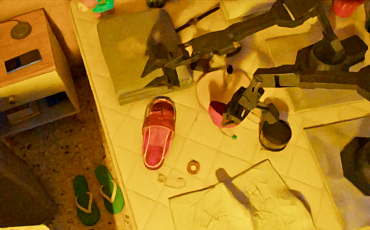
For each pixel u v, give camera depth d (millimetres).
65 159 1668
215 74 1203
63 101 1657
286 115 1128
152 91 1143
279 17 889
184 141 1081
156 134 1081
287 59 1249
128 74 1125
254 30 904
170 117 1058
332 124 1096
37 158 1673
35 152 1691
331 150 1045
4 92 1306
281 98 1166
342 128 1087
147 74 1018
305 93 1164
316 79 772
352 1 1269
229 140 1080
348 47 1207
